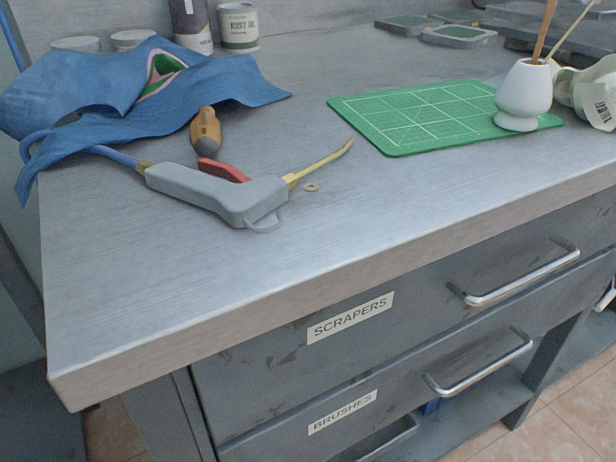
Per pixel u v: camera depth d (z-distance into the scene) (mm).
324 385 413
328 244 318
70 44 638
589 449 1026
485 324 531
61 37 690
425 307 427
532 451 1024
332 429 479
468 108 524
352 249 313
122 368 250
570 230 501
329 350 382
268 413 391
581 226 511
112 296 276
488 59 711
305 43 806
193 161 426
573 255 448
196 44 717
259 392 364
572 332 825
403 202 362
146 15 732
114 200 369
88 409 1105
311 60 712
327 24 903
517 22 946
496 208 360
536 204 391
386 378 475
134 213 353
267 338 328
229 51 755
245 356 327
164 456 379
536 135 468
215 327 270
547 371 900
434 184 386
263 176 362
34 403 901
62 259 306
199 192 347
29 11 652
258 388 360
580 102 480
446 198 367
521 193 372
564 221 478
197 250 313
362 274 317
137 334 251
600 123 479
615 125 480
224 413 355
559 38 680
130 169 414
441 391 497
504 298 515
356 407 477
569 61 680
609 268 658
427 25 860
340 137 468
